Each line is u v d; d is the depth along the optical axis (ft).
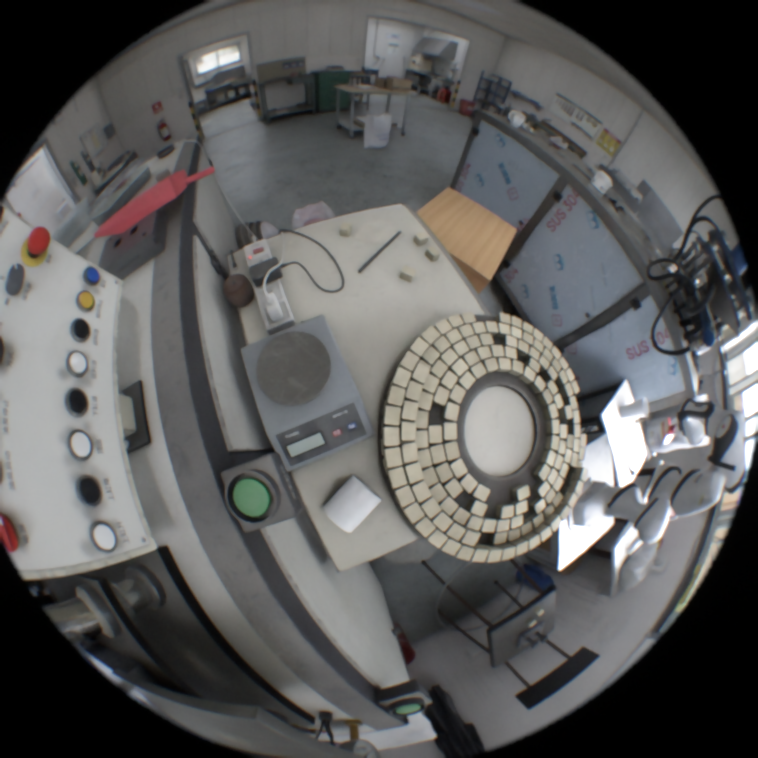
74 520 0.228
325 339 1.500
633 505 1.136
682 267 1.426
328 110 9.033
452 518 1.283
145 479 0.728
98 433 0.448
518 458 1.510
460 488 1.332
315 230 1.989
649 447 2.143
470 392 1.593
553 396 1.555
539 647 1.378
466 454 1.470
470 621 2.998
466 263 2.735
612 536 2.540
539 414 1.575
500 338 1.734
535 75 4.655
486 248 2.861
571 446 1.433
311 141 7.565
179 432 0.806
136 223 0.955
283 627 0.596
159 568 0.547
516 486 1.409
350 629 0.967
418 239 1.937
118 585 0.332
